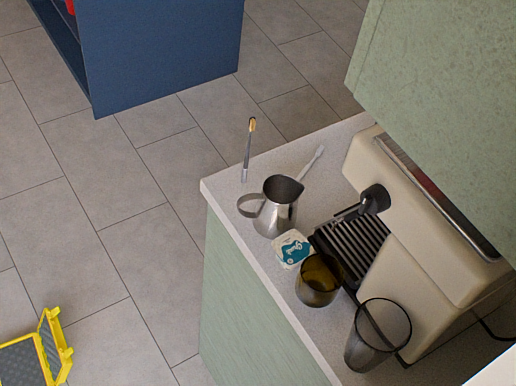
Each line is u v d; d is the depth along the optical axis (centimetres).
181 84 255.1
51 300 194.7
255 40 284.3
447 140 52.2
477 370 100.0
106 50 218.0
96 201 219.5
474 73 46.5
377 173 81.6
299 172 121.1
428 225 76.4
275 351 119.3
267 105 259.3
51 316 170.3
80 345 186.9
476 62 45.9
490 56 44.6
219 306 143.7
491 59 44.6
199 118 250.1
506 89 44.5
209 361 180.3
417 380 97.7
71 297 196.1
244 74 269.3
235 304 130.9
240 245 112.0
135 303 197.5
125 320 193.5
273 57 278.5
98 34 210.4
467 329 104.3
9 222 210.1
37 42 266.1
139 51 227.3
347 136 128.6
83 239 209.5
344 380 96.3
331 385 100.0
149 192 224.7
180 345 190.7
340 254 104.2
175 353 189.0
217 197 115.0
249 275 114.5
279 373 122.9
